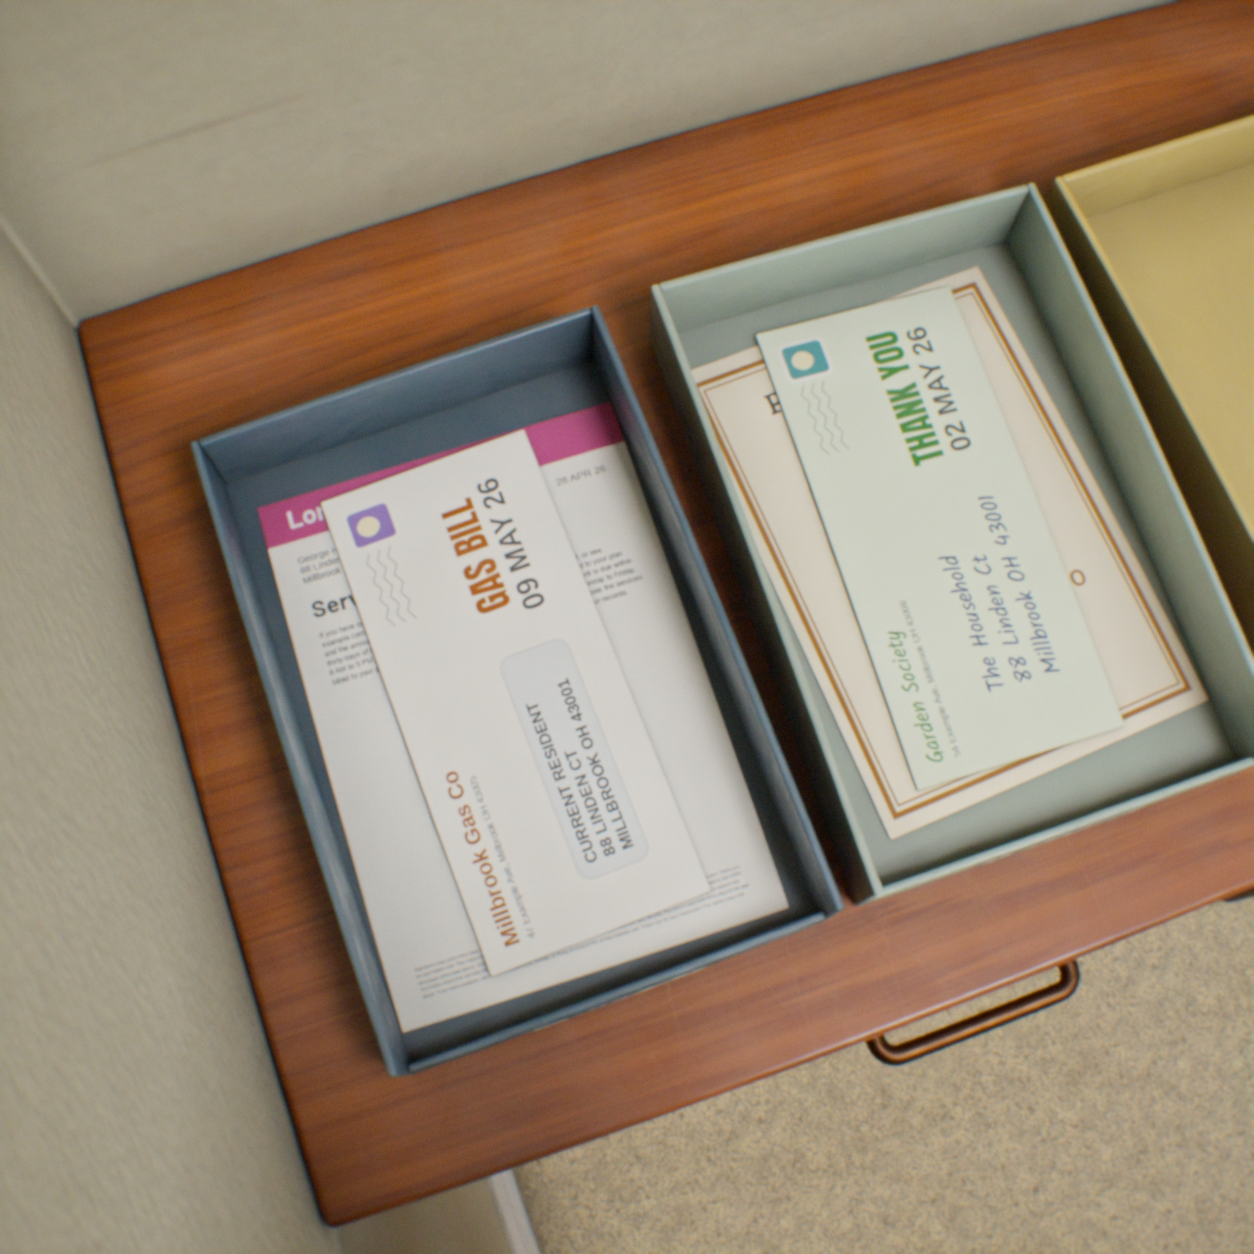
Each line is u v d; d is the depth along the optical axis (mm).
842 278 732
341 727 676
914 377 723
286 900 660
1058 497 707
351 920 615
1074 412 721
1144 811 669
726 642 641
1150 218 754
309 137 676
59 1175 366
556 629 687
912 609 689
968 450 711
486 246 754
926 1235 1336
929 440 713
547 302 745
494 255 753
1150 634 687
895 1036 1390
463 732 673
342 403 677
